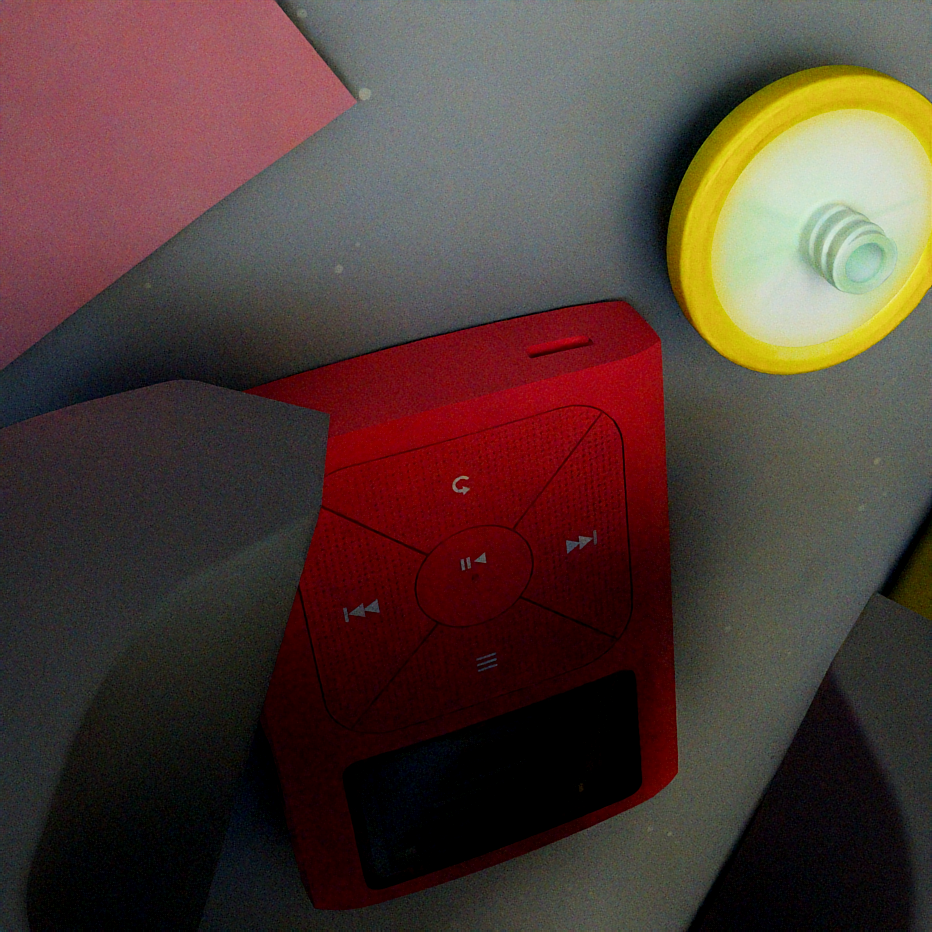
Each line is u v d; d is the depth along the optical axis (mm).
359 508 154
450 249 160
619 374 160
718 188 148
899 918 82
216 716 100
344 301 157
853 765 98
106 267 143
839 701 103
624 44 156
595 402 160
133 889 99
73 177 137
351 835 178
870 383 196
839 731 102
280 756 170
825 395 193
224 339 154
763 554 203
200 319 152
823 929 95
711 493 194
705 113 164
